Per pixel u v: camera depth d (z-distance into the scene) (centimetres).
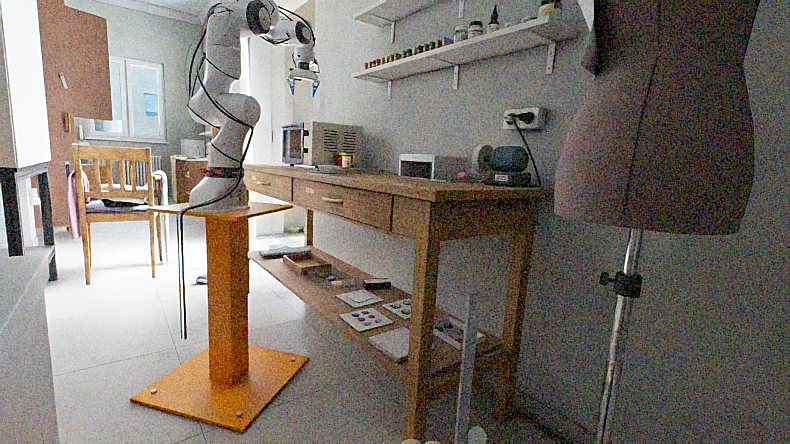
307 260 206.9
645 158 51.9
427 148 162.4
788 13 75.0
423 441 99.1
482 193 93.0
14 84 149.1
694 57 51.9
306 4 391.2
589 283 109.6
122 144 607.5
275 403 127.4
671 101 51.3
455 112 148.2
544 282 121.1
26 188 284.7
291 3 332.6
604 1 58.9
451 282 155.0
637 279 67.8
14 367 26.3
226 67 117.7
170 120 642.6
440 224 89.6
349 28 208.4
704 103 50.1
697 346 89.8
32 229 295.9
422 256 89.7
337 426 118.1
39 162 189.0
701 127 49.6
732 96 50.9
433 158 128.0
